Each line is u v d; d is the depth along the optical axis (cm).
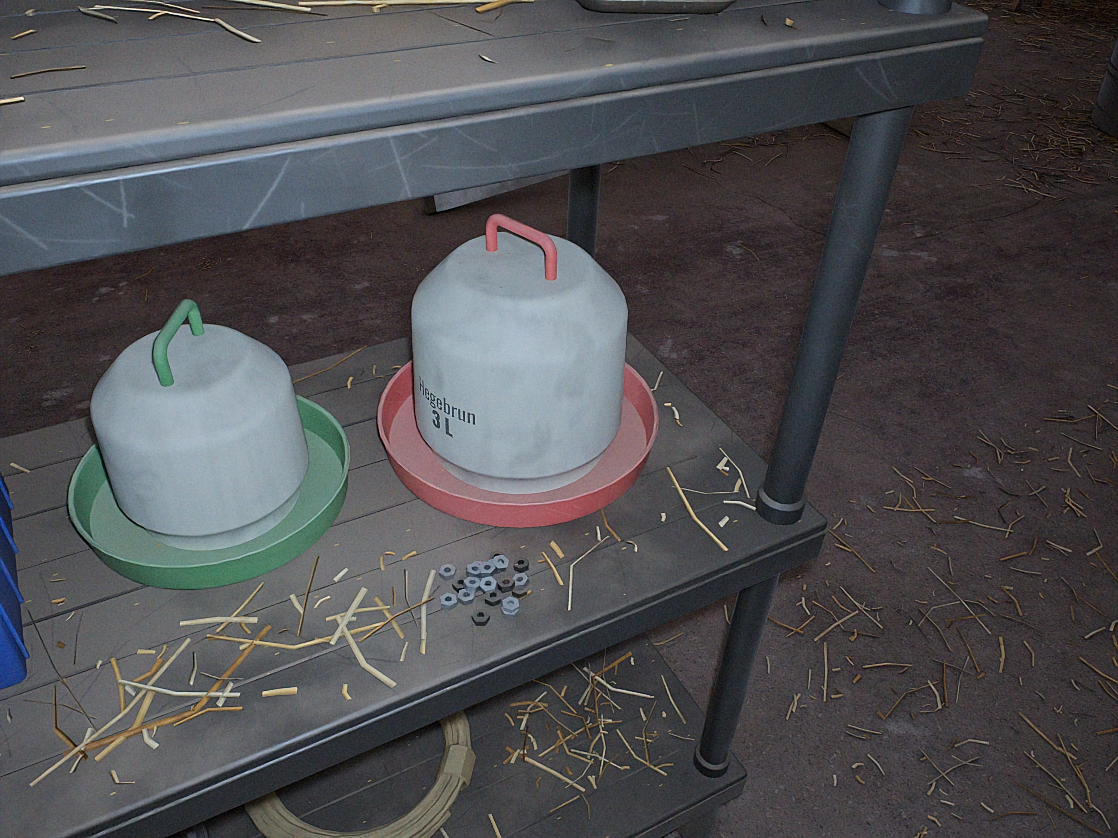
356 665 68.2
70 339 203.3
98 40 44.7
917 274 240.3
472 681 69.4
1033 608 152.1
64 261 37.2
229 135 37.4
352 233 247.1
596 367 75.8
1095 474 179.5
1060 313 227.3
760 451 181.4
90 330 206.4
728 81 48.1
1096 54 402.3
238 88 40.1
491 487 82.4
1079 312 228.0
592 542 78.9
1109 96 322.1
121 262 230.6
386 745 110.8
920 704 136.6
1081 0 476.4
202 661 68.0
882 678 140.1
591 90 44.4
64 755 61.5
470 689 69.9
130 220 37.5
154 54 43.3
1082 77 376.1
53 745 62.3
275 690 66.0
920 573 157.3
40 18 47.2
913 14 53.8
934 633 147.2
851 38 50.4
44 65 41.6
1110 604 153.3
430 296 76.4
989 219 267.8
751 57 47.8
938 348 212.9
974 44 55.3
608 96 45.2
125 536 76.9
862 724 133.6
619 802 106.1
